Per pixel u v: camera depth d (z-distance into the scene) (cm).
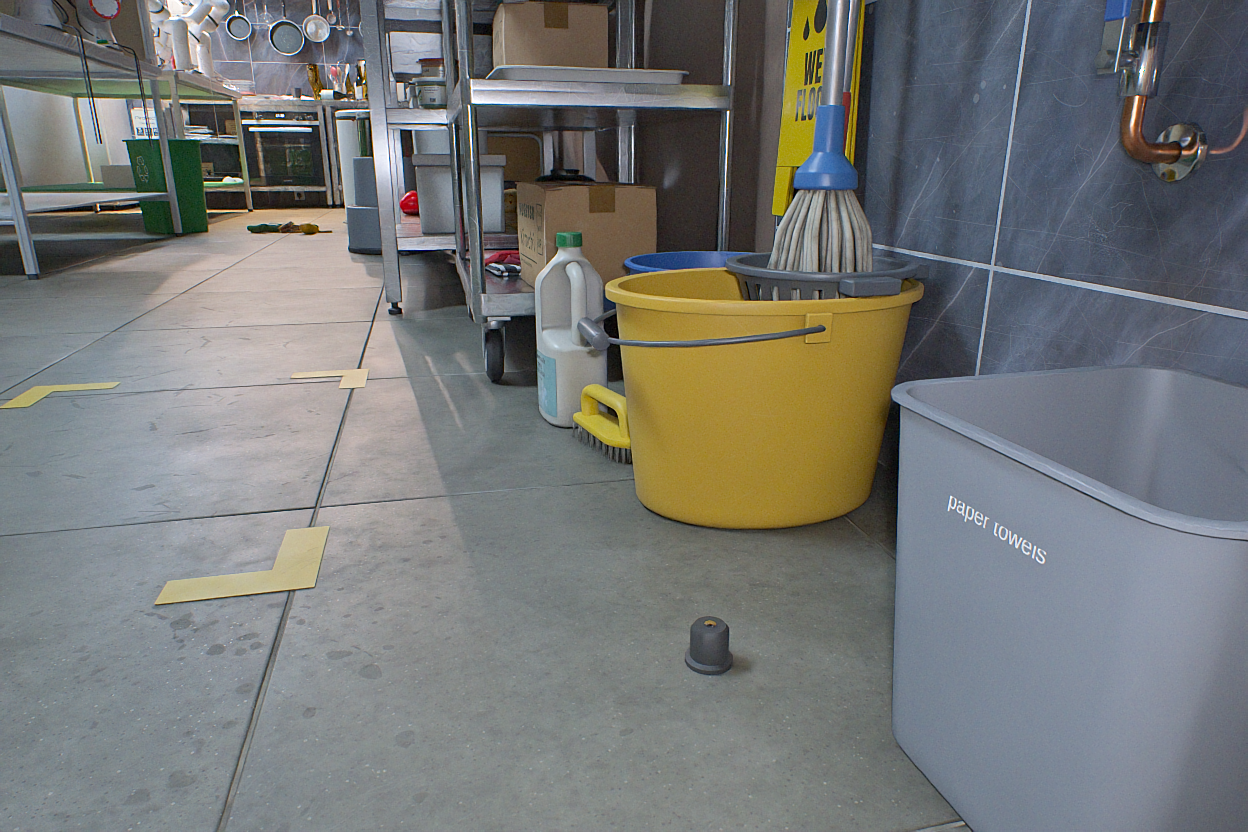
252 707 60.6
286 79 706.7
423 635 69.8
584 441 116.2
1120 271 69.4
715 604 74.8
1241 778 38.5
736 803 51.6
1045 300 78.2
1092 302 72.6
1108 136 69.6
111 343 180.3
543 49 162.7
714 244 170.1
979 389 53.7
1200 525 32.1
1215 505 53.6
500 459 111.0
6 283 267.1
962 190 89.0
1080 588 37.9
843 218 87.1
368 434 120.9
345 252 360.4
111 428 123.3
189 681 63.5
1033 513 40.3
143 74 391.8
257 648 67.9
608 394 111.8
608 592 76.8
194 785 53.0
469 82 128.5
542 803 51.6
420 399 138.8
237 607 74.1
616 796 52.2
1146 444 57.7
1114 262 70.0
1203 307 62.3
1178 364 64.6
